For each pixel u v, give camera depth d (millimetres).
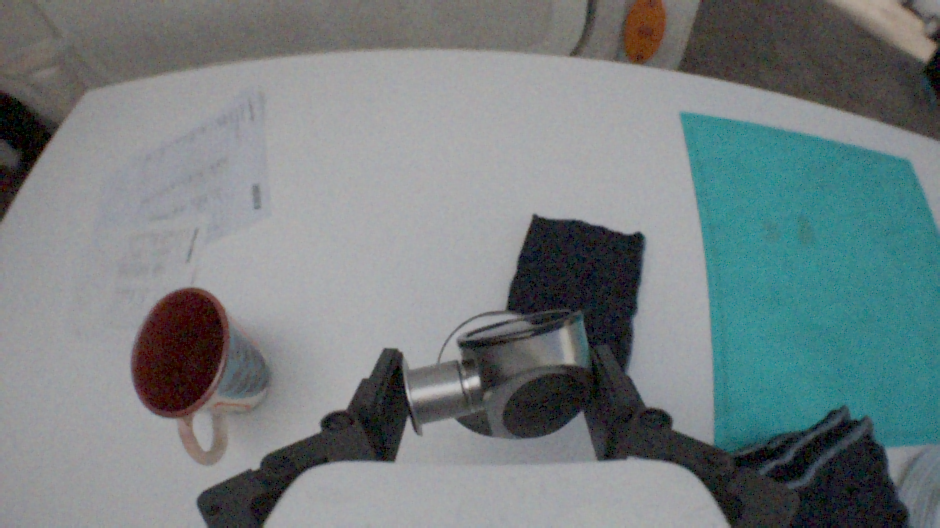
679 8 431
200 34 603
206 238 390
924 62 1428
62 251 416
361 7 541
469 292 338
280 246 376
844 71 1394
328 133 434
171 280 372
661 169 374
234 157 437
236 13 560
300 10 553
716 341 298
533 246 333
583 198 367
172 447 299
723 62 1430
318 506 76
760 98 409
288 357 328
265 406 311
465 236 361
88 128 534
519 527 69
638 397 130
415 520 72
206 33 601
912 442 231
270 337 337
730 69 1410
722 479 92
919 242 308
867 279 300
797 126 387
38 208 467
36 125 1178
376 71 474
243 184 416
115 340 349
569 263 325
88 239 418
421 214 375
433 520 72
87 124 541
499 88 438
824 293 302
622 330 298
